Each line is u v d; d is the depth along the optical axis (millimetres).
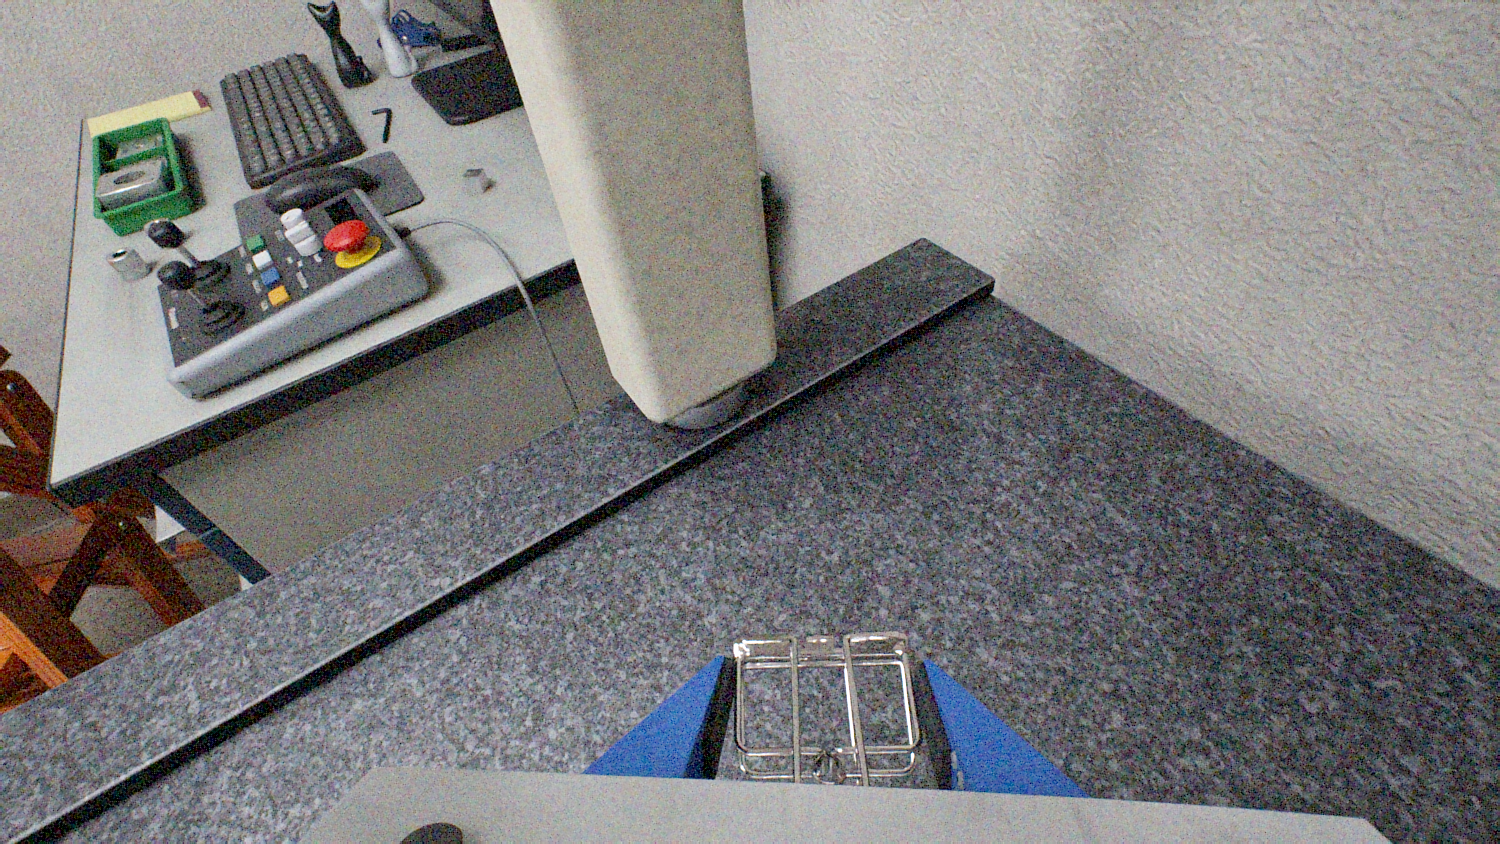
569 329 737
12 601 793
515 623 322
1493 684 263
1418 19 305
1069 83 447
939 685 139
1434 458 376
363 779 80
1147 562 309
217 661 313
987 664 286
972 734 119
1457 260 330
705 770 126
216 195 864
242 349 579
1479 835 233
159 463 569
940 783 121
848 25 591
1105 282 494
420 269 641
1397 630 279
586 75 233
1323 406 409
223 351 573
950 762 121
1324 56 335
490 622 324
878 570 321
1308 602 290
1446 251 332
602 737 282
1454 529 384
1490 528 371
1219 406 464
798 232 822
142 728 295
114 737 294
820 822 70
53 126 1188
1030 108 480
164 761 288
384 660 317
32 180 1211
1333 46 331
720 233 303
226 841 272
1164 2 380
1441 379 357
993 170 532
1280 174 372
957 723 123
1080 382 387
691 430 378
